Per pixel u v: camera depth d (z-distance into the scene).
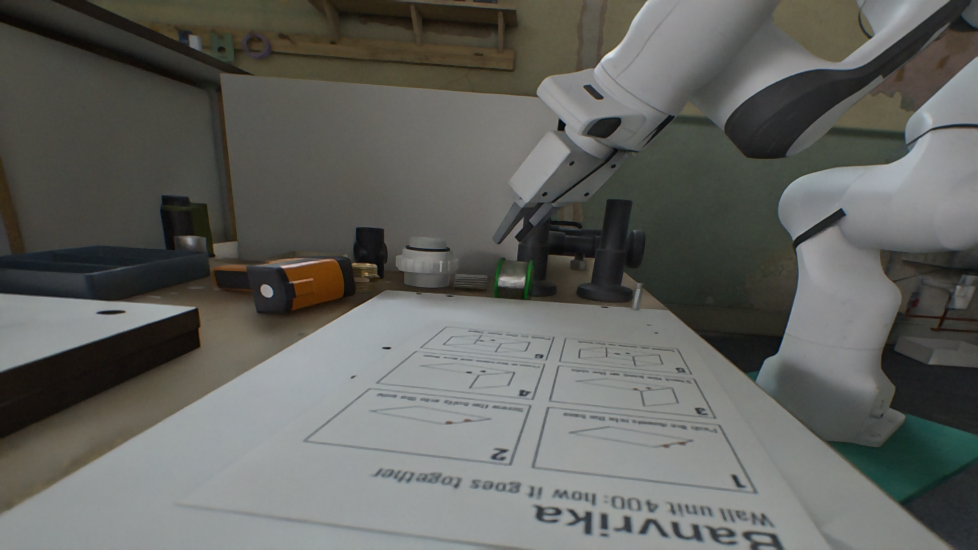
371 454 0.217
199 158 0.986
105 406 0.279
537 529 0.175
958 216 0.507
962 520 1.121
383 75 2.336
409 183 0.767
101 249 0.647
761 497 0.204
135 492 0.180
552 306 0.553
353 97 0.726
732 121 0.487
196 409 0.247
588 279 0.884
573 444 0.238
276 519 0.171
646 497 0.198
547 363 0.355
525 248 0.684
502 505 0.187
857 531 0.188
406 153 0.751
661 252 2.604
